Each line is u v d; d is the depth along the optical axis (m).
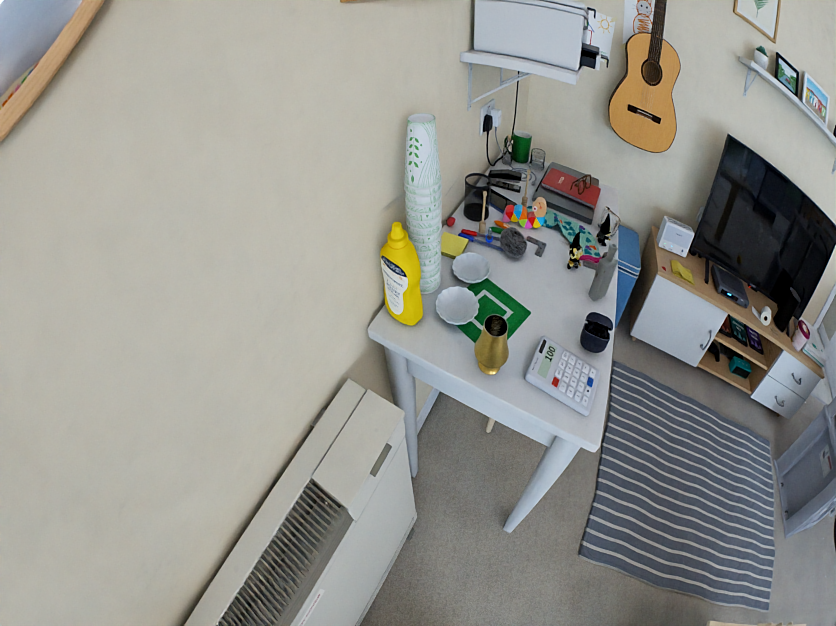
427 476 1.211
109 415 0.225
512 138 1.184
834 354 1.022
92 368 0.201
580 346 0.644
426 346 0.660
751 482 0.919
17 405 0.104
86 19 0.092
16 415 0.102
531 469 1.203
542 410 0.558
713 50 0.828
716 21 0.736
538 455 1.238
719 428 1.157
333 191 0.500
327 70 0.399
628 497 1.060
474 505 1.130
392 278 0.638
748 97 0.807
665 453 1.149
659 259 1.292
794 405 0.930
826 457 0.516
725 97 0.904
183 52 0.210
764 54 0.582
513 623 0.840
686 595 0.736
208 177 0.294
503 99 1.171
